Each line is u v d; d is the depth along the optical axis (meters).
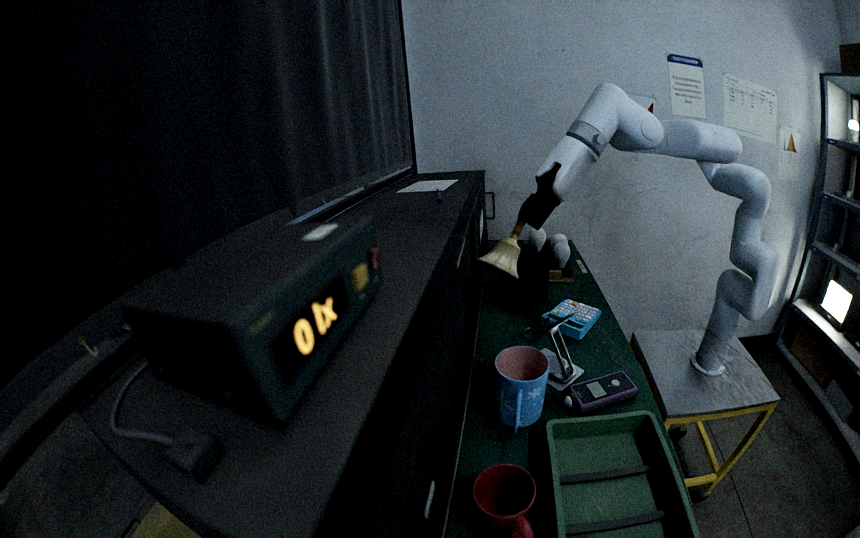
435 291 0.339
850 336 0.682
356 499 0.134
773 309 1.293
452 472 0.417
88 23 0.110
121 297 0.223
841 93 0.581
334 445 0.167
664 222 1.289
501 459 0.472
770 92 0.832
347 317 0.262
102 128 0.177
